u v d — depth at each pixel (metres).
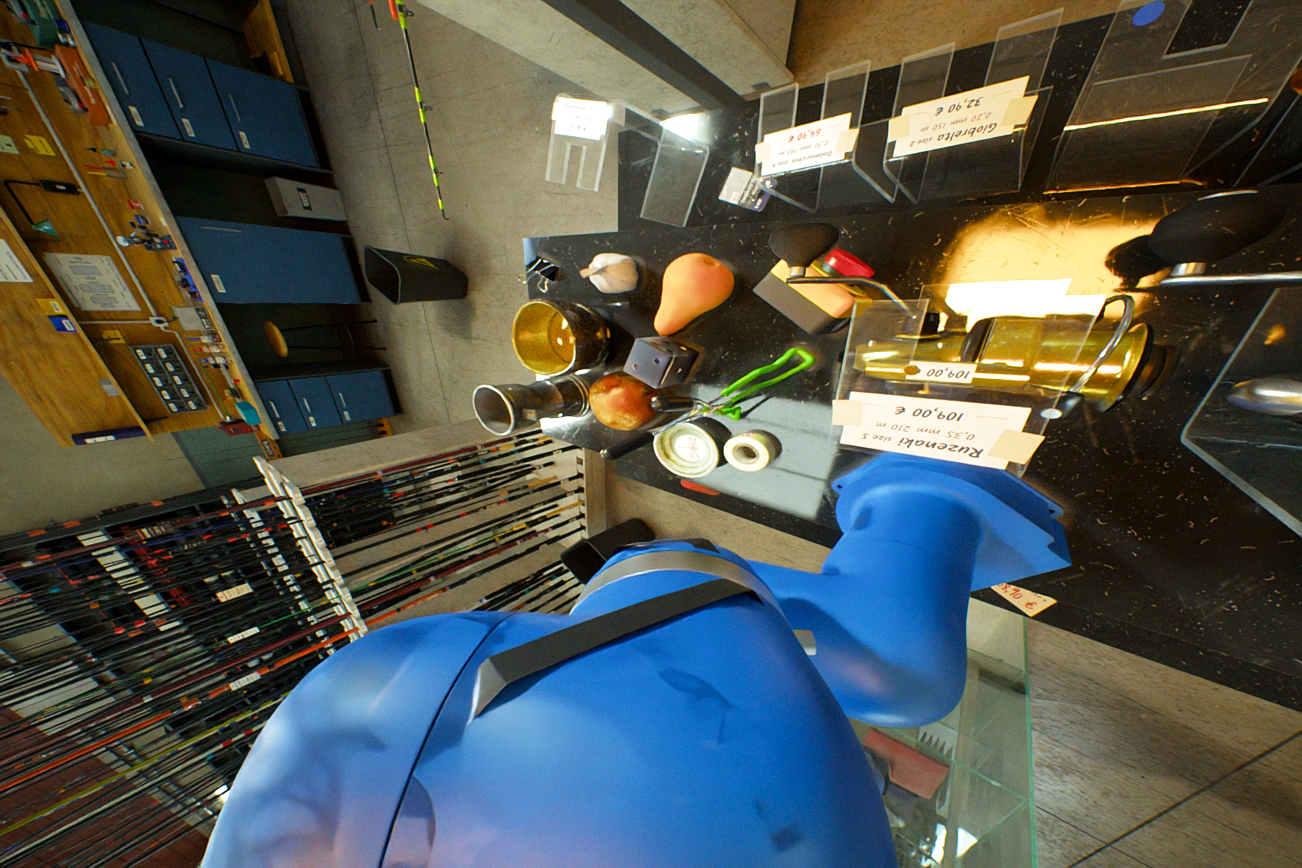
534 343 0.567
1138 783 1.300
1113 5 0.787
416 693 0.077
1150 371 0.185
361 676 0.081
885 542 0.254
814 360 0.403
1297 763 1.060
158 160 2.553
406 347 3.099
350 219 2.835
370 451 1.566
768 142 0.373
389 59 1.997
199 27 2.491
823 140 0.349
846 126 0.336
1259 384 0.179
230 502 3.170
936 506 0.300
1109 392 0.192
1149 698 1.194
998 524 0.303
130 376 2.771
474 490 3.199
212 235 2.403
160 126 2.135
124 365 2.734
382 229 2.643
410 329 2.950
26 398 2.496
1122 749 1.289
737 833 0.056
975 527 0.302
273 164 2.547
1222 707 1.104
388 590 3.038
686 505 2.002
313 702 0.078
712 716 0.069
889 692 0.175
